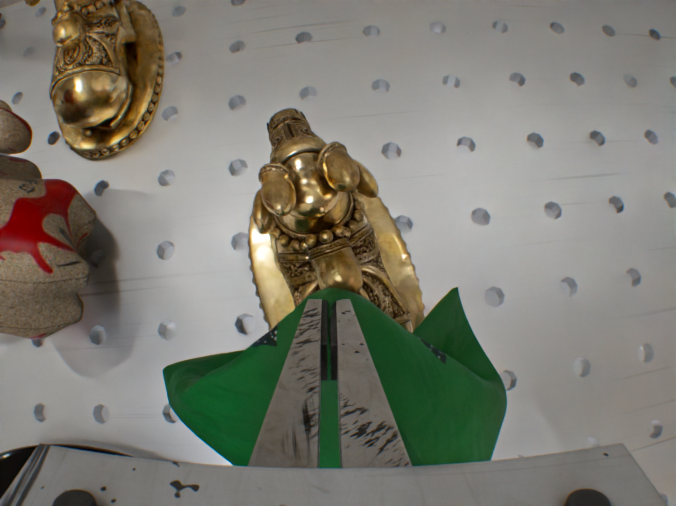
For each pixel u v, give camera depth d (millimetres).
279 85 342
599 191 315
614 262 302
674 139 325
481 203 315
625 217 310
